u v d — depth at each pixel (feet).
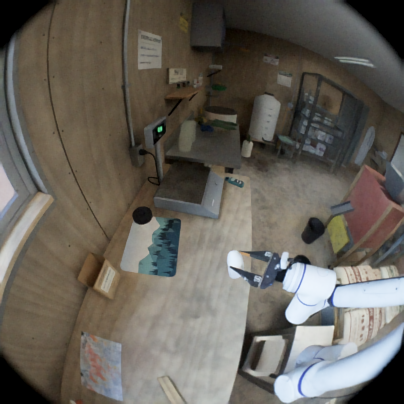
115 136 2.012
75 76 0.927
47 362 0.484
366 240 3.201
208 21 2.786
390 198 2.967
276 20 3.450
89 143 1.540
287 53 6.870
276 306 4.088
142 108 2.499
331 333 1.497
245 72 9.013
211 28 2.994
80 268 1.624
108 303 1.648
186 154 4.197
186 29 2.824
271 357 2.382
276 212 6.937
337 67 5.782
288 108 9.120
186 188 2.741
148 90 2.473
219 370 1.137
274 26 4.326
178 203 2.624
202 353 1.316
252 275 1.527
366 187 3.463
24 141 0.671
